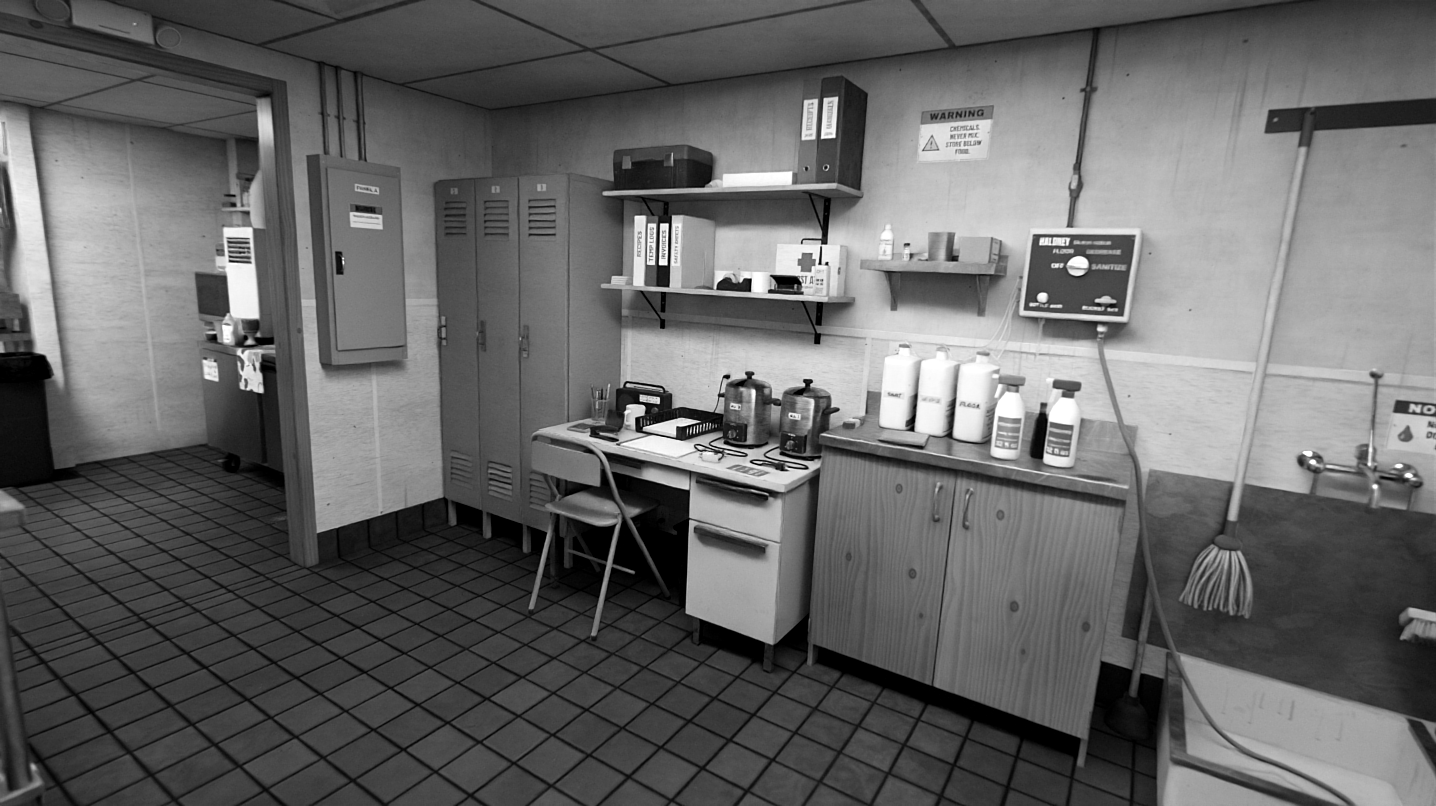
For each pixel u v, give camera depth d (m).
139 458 4.685
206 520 3.661
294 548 3.178
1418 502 1.893
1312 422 1.993
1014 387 2.071
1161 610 2.141
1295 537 2.048
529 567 3.263
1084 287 2.160
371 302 3.126
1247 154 1.993
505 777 1.919
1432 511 1.880
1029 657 2.085
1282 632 2.095
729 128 2.900
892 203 2.569
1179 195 2.093
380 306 3.165
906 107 2.496
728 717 2.223
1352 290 1.909
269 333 4.233
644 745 2.074
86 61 3.036
